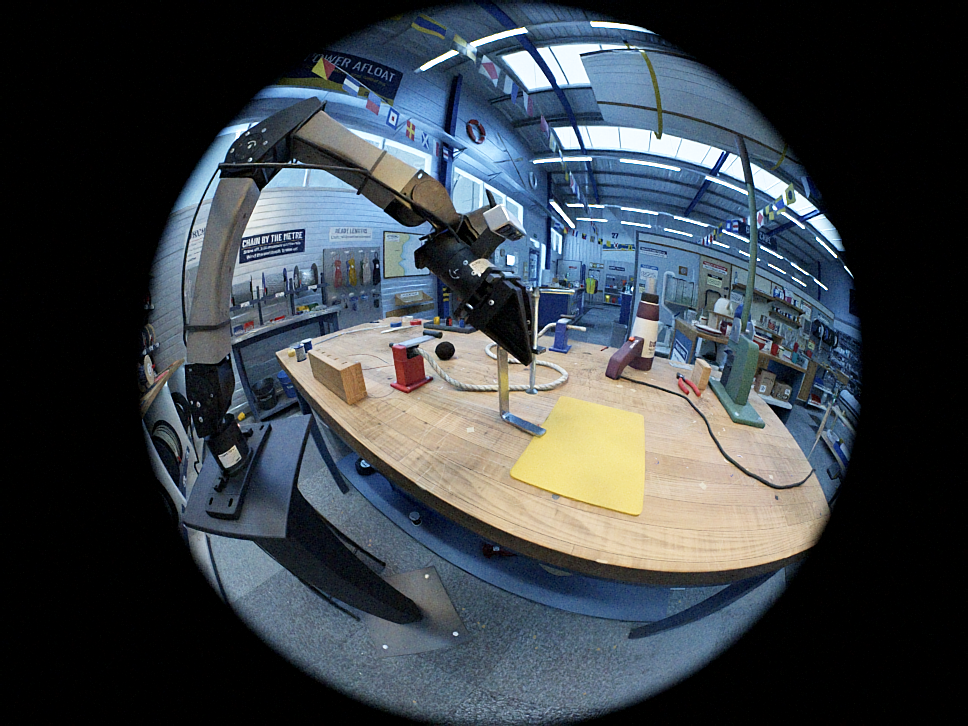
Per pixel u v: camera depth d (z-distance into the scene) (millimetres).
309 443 1331
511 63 1689
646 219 8811
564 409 399
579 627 434
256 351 1529
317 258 2003
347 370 373
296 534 169
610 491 225
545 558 181
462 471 267
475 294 257
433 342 779
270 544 135
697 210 6713
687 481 216
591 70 667
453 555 654
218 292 89
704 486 197
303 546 169
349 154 134
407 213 227
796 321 1444
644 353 567
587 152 5630
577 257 11474
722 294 2390
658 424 346
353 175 159
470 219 277
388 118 1292
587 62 586
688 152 3210
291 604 256
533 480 251
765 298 1850
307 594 364
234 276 1064
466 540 723
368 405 392
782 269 4697
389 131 1979
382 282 3028
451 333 895
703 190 4583
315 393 413
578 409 398
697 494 191
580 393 462
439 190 221
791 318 1540
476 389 461
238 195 62
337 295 2362
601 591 476
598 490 229
